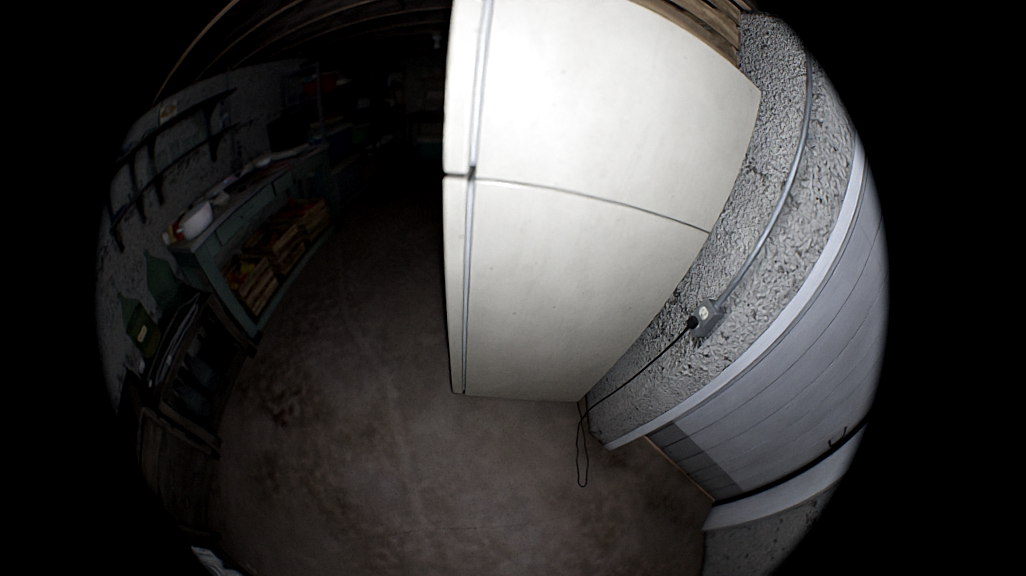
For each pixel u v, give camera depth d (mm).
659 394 698
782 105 141
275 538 437
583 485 919
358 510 729
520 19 230
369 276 1752
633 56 244
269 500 586
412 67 2978
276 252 1360
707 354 515
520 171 435
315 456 857
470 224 538
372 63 1860
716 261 501
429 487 880
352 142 2364
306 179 2073
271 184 1144
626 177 415
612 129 354
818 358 256
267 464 725
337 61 1325
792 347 366
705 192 396
